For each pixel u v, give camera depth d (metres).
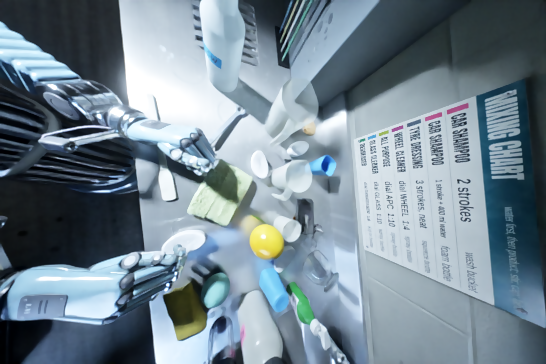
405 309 0.354
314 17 0.346
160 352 0.297
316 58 0.352
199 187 0.320
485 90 0.224
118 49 0.922
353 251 0.462
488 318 0.240
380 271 0.405
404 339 0.362
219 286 0.300
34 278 0.151
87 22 0.862
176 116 0.321
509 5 0.201
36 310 0.148
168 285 0.225
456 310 0.274
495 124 0.215
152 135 0.221
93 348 0.836
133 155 0.731
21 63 0.173
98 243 0.857
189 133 0.235
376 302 0.424
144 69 0.298
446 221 0.271
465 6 0.234
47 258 0.769
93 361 0.835
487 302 0.236
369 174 0.403
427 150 0.287
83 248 0.829
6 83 0.725
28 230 0.743
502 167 0.213
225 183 0.341
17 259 0.726
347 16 0.265
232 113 0.379
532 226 0.196
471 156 0.238
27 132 0.350
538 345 0.203
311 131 0.494
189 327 0.284
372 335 0.447
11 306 0.142
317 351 0.491
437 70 0.269
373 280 0.427
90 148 0.504
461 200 0.252
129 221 0.923
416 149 0.303
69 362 0.793
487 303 0.240
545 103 0.185
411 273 0.336
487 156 0.224
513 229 0.209
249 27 0.409
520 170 0.200
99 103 0.219
